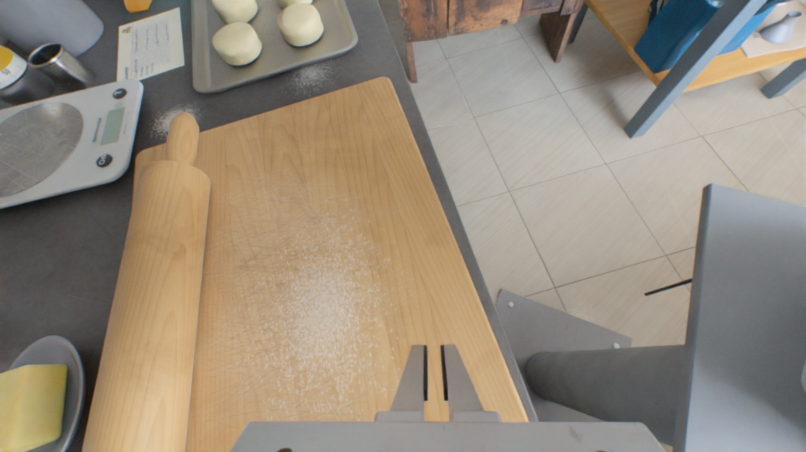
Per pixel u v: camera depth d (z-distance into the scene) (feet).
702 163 4.225
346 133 1.106
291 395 0.788
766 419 0.754
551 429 0.293
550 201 4.227
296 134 1.128
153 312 0.739
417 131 1.153
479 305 0.829
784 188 3.977
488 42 5.552
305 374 0.804
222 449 0.756
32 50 1.469
